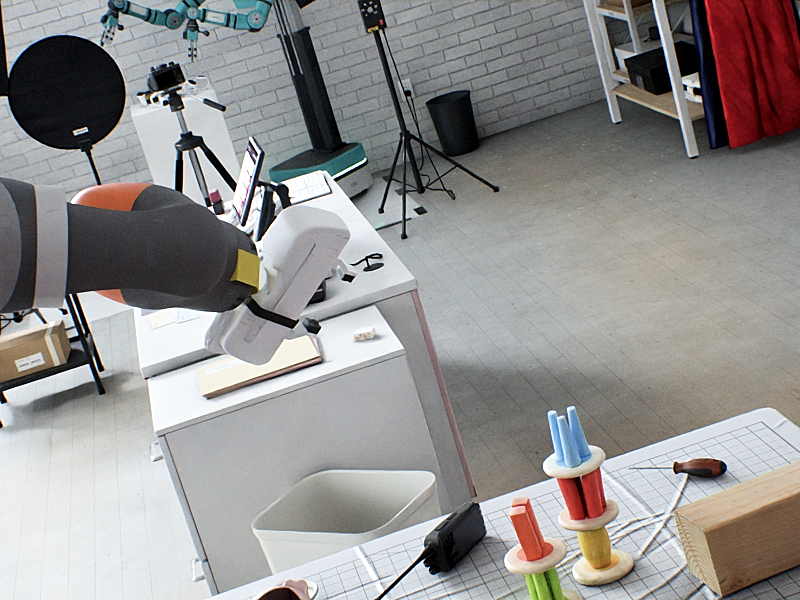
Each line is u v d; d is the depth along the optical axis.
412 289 4.348
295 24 8.619
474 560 2.274
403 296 4.352
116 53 8.860
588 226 7.075
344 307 4.324
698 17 7.308
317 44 9.047
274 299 1.867
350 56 9.097
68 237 1.616
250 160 5.005
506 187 8.114
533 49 9.282
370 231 4.940
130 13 8.429
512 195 7.934
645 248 6.560
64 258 1.609
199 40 8.924
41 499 5.769
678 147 7.917
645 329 5.693
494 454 5.029
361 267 4.587
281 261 1.825
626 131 8.522
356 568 2.353
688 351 5.391
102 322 7.810
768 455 2.335
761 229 6.383
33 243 1.599
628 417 5.015
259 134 9.106
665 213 6.940
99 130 8.365
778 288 5.718
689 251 6.371
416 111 9.241
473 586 2.204
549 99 9.369
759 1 7.284
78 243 1.619
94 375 6.704
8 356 6.683
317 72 8.712
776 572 2.016
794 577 2.006
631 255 6.524
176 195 1.724
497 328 6.135
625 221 6.992
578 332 5.850
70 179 8.974
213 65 8.970
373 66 9.134
